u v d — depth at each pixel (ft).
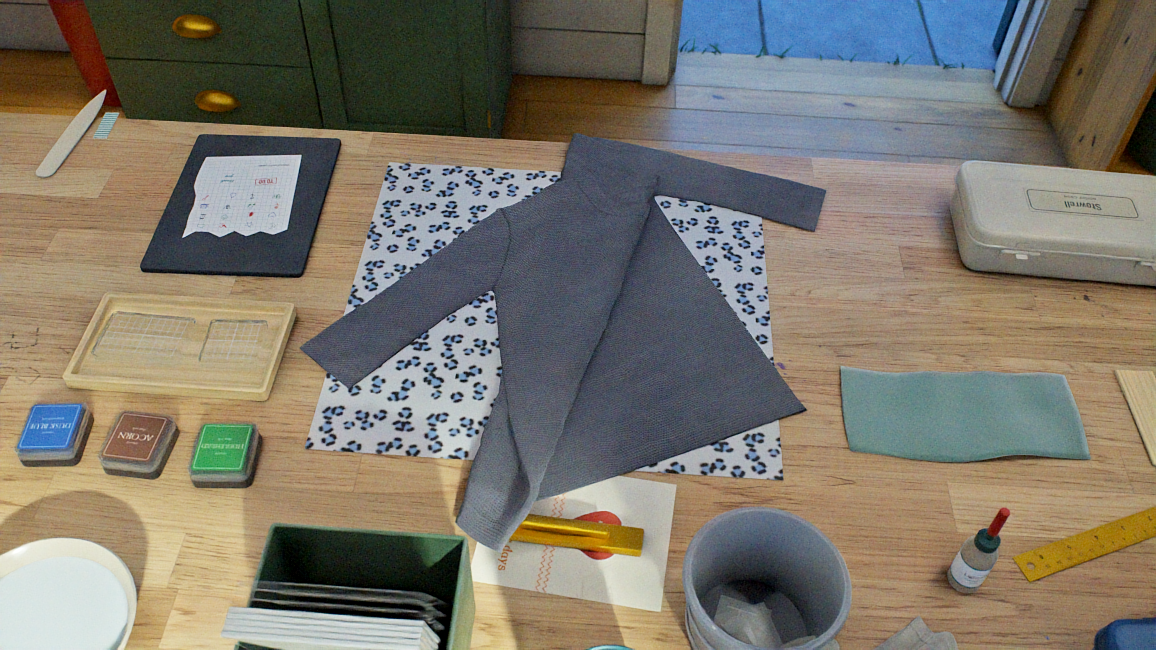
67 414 2.630
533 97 8.577
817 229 3.270
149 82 7.370
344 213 3.269
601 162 3.439
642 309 3.001
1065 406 2.789
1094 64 7.780
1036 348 2.950
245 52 7.133
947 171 3.484
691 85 8.739
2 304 2.972
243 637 1.799
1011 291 3.104
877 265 3.166
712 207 3.324
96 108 3.594
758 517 2.250
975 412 2.767
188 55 7.179
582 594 2.397
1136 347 2.962
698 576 2.280
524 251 3.130
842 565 2.154
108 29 7.057
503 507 2.484
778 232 3.256
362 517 2.524
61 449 2.573
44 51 8.891
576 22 8.376
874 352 2.925
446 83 7.252
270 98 7.412
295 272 3.059
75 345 2.873
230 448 2.572
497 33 7.546
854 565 2.465
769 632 2.324
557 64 8.684
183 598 2.366
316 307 2.993
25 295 2.998
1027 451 2.668
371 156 3.465
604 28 8.401
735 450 2.681
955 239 3.255
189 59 7.203
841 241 3.235
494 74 7.524
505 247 3.161
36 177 3.356
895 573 2.453
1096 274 3.102
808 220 3.284
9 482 2.564
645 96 8.623
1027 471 2.660
